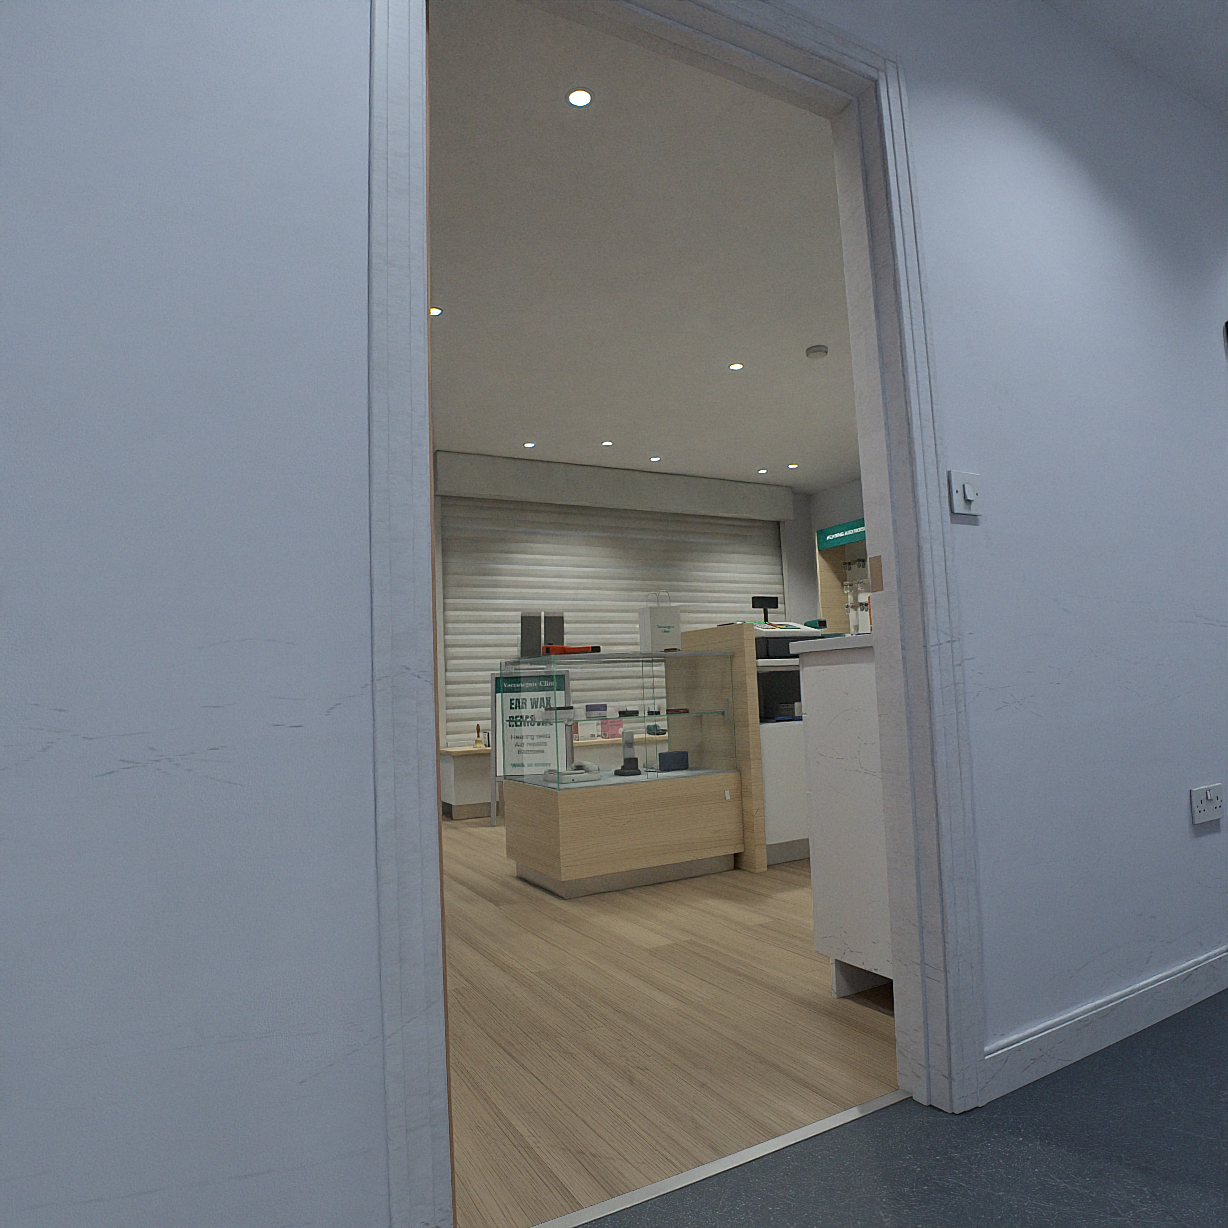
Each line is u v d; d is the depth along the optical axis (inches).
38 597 34.39
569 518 246.28
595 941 102.32
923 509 60.45
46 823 33.72
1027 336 69.82
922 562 60.07
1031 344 69.98
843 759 79.34
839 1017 75.12
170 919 35.58
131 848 35.15
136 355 37.09
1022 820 63.26
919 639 59.99
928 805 59.11
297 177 41.37
